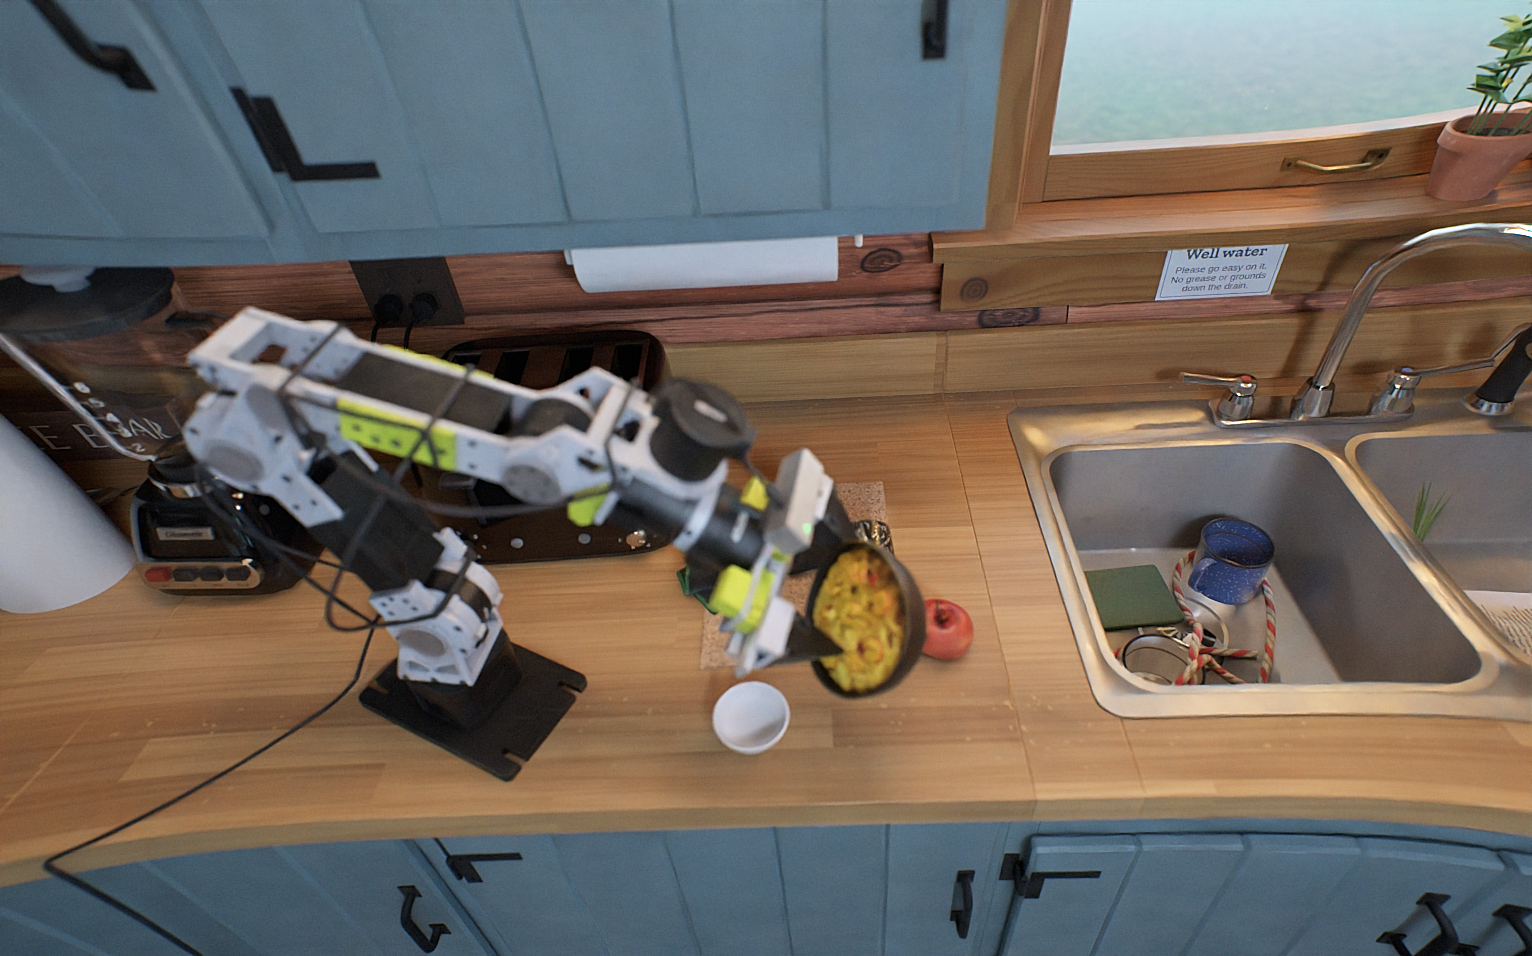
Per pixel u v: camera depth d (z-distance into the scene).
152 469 0.996
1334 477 1.095
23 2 0.659
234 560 0.995
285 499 0.695
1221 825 0.925
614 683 0.918
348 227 0.758
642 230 0.781
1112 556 1.255
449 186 0.732
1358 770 0.805
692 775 0.834
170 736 0.906
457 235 0.785
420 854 0.955
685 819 0.826
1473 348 1.213
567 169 0.722
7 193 0.748
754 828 0.890
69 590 1.040
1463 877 0.926
